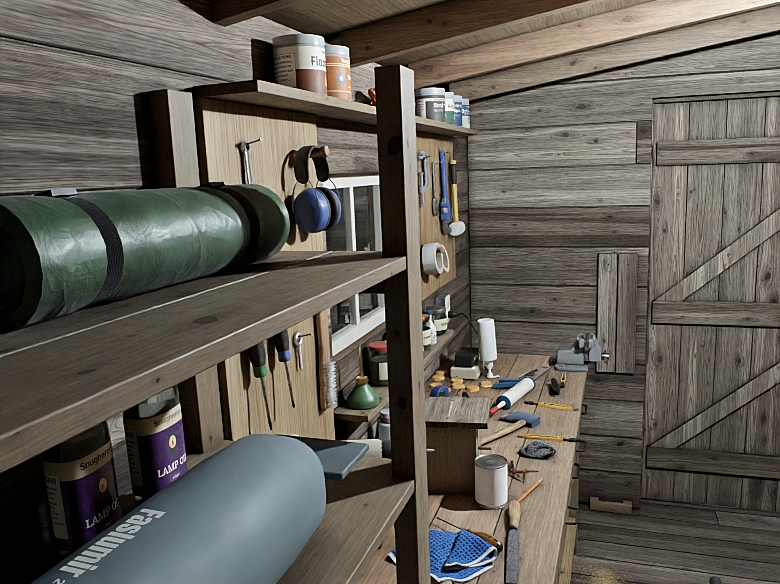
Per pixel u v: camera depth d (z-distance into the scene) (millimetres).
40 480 836
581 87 2960
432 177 2526
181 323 544
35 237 519
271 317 560
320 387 1579
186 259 704
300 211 1401
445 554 1378
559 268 3146
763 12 2384
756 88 2730
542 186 3103
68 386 385
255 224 841
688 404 3160
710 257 3004
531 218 3145
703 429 3141
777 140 2807
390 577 1325
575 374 2566
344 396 1794
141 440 883
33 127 812
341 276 758
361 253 968
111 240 600
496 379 2548
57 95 846
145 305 631
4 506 785
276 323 568
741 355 3038
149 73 1014
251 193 868
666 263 3073
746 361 3036
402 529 1001
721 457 3135
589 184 3030
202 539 584
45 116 829
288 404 1442
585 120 2981
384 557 1396
